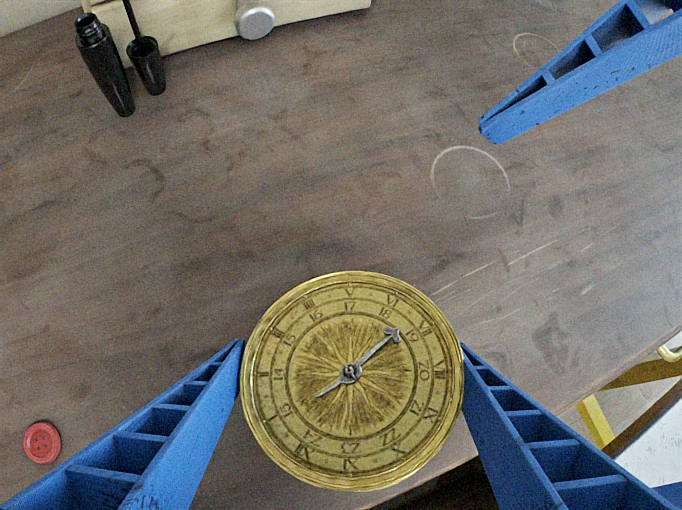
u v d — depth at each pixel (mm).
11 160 283
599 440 833
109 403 231
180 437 92
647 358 659
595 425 835
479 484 321
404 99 326
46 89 308
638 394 1073
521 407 110
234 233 275
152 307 253
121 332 246
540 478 75
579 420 1039
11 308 244
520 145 320
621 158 327
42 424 218
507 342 262
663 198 316
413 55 345
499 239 288
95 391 232
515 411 102
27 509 64
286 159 298
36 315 244
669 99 364
